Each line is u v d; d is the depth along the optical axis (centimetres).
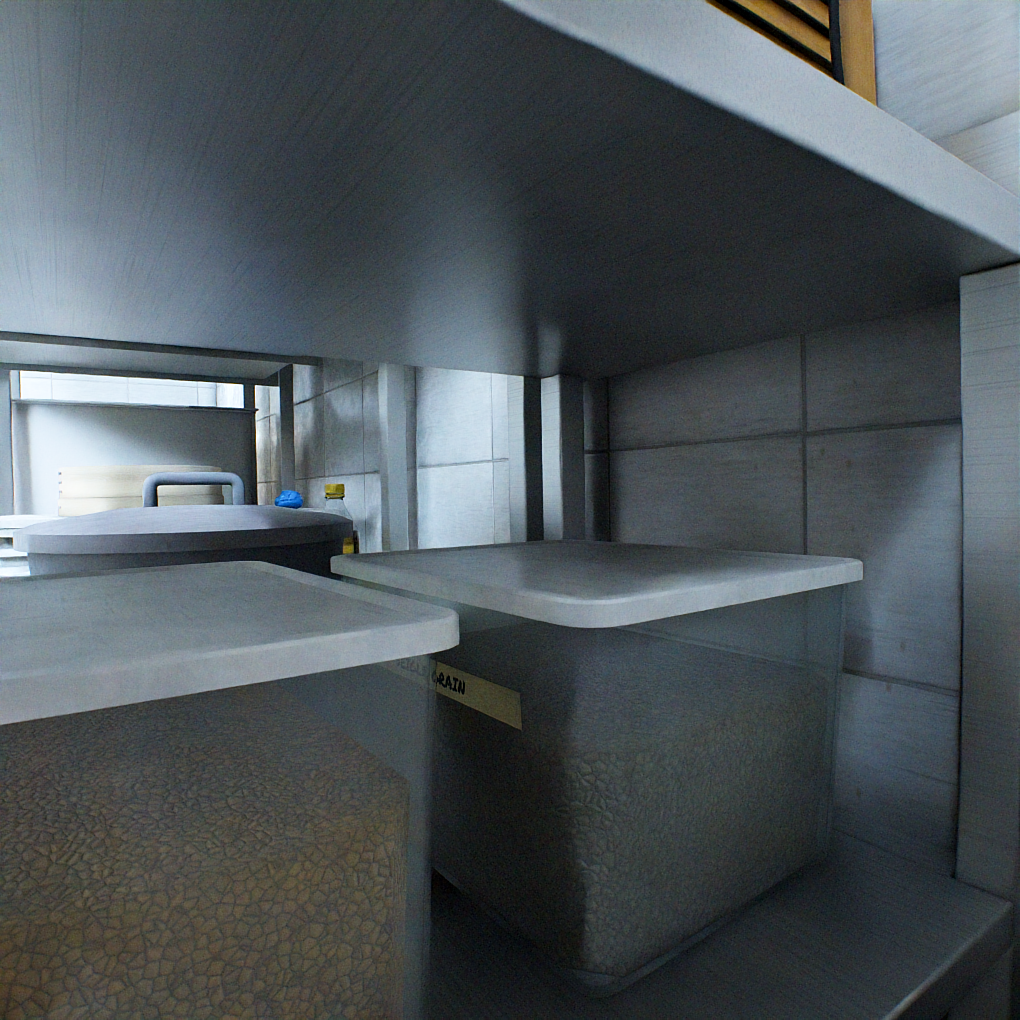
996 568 39.7
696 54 21.7
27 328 49.3
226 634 25.3
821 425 56.2
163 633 25.6
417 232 33.4
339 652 23.7
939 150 31.5
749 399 62.0
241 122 22.9
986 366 39.8
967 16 45.3
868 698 53.4
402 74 20.5
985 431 40.0
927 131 48.1
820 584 40.4
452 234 33.8
